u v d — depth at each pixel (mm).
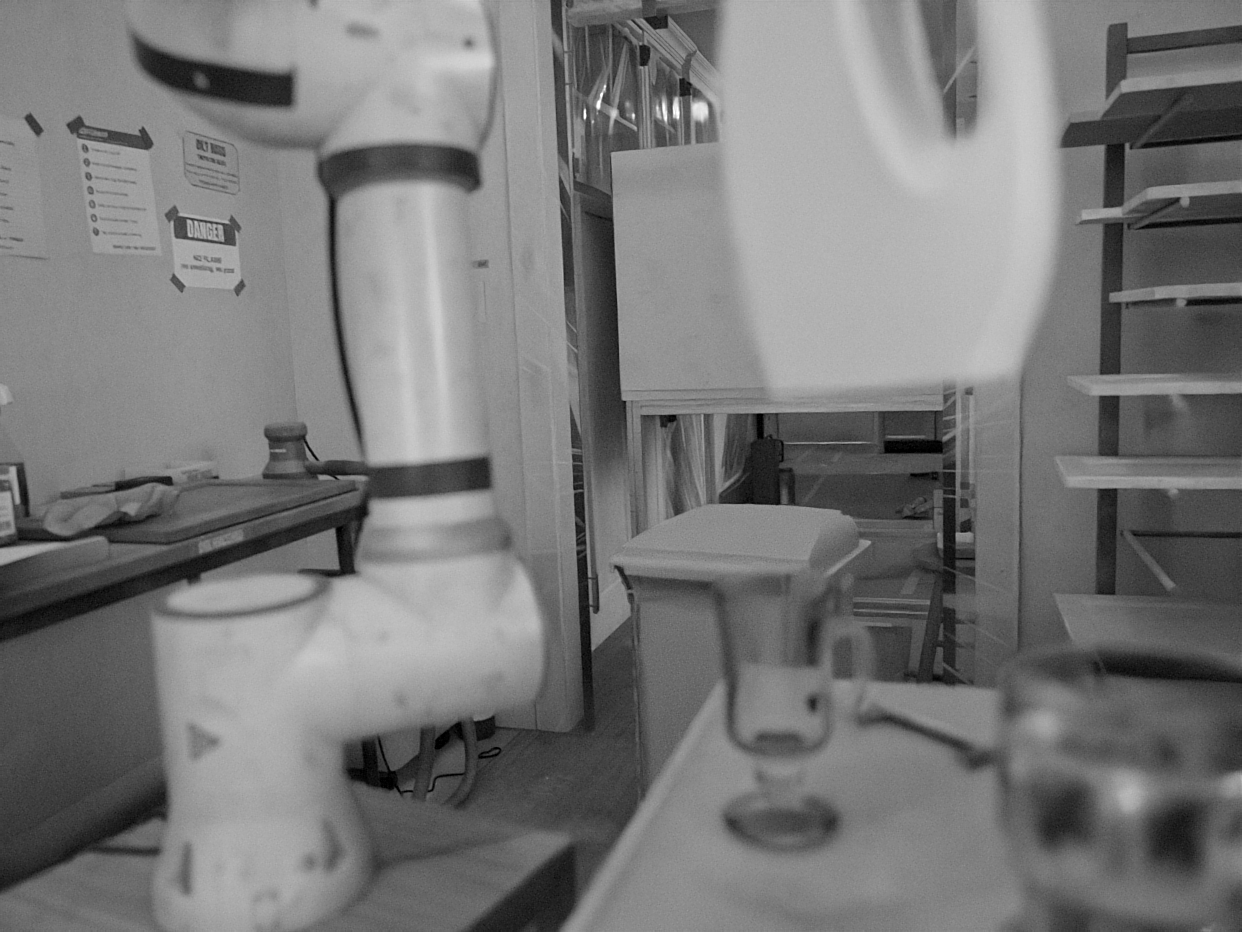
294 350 2995
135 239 2416
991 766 710
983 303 363
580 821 2350
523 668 743
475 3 736
